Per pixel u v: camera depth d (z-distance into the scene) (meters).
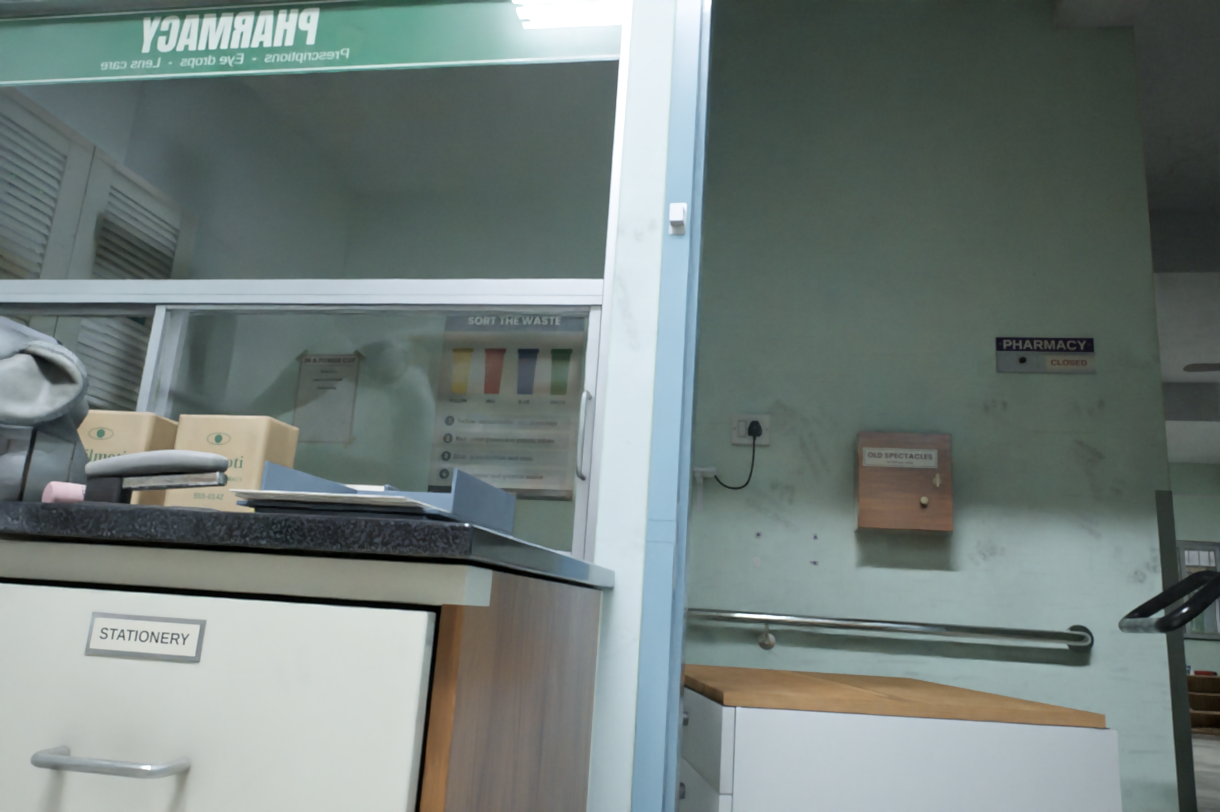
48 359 0.994
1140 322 2.525
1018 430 2.508
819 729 1.381
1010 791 1.386
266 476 0.737
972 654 2.390
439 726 0.634
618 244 1.312
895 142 2.772
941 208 2.698
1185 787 2.238
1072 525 2.426
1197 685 10.133
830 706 1.390
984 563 2.439
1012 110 2.736
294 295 1.431
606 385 1.265
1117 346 2.519
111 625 0.671
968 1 2.846
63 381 1.003
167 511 0.671
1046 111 2.718
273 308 1.441
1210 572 1.806
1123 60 2.717
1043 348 2.547
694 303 1.308
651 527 1.202
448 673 0.642
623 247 1.310
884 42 2.859
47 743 0.658
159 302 1.469
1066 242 2.613
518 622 0.790
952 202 2.697
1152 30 3.246
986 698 1.619
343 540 0.642
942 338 2.604
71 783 0.648
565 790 0.986
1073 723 1.419
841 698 1.396
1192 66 3.432
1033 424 2.506
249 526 0.657
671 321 1.268
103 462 0.762
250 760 0.631
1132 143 2.651
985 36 2.808
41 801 0.648
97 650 0.668
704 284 2.762
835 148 2.800
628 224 1.317
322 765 0.622
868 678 2.020
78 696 0.663
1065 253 2.605
